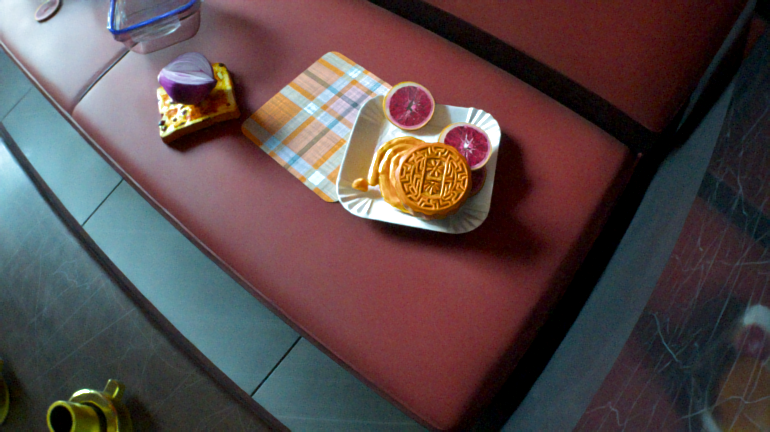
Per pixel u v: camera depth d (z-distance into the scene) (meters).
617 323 0.365
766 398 0.109
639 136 0.639
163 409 0.249
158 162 0.644
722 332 0.169
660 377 0.205
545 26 0.532
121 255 1.080
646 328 0.277
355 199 0.602
